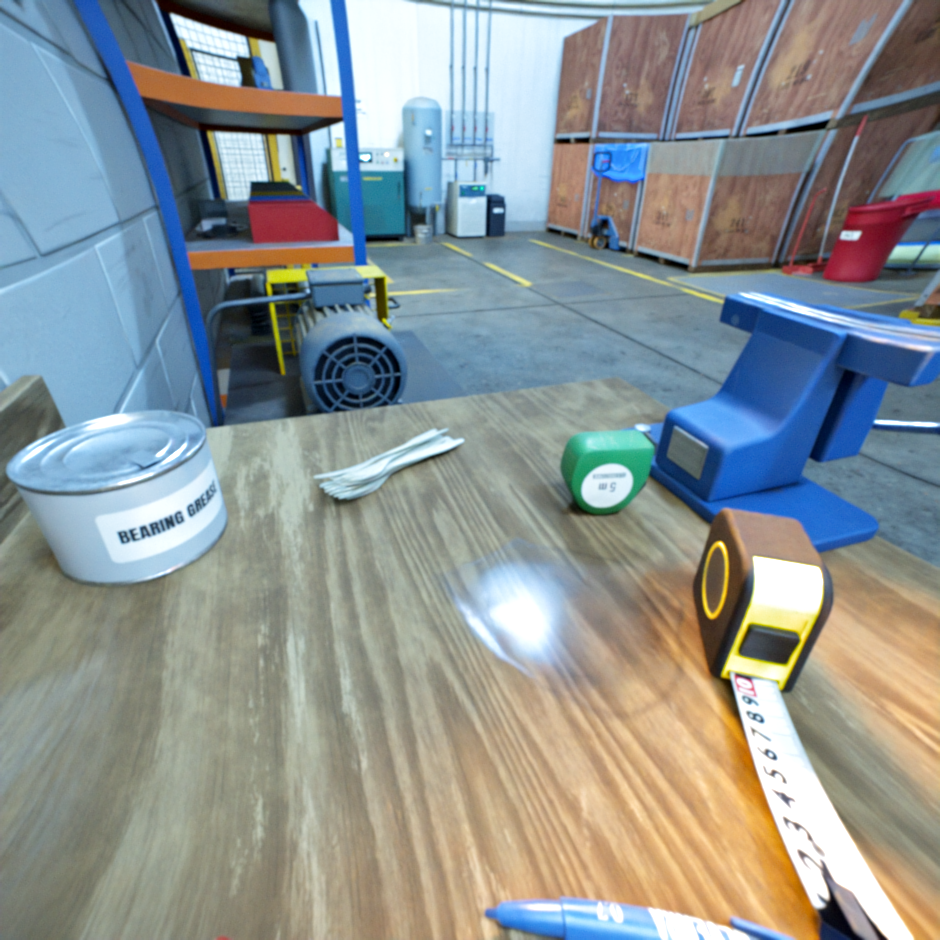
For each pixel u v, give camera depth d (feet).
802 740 0.950
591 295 16.715
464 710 0.984
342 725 0.954
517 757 0.909
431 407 2.157
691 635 1.147
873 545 1.427
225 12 7.835
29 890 0.800
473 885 0.753
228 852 0.789
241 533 1.427
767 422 1.481
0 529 1.384
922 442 8.307
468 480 1.673
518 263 21.489
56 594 1.226
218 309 2.994
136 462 1.216
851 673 1.075
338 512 1.515
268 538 1.410
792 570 0.935
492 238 27.738
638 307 15.476
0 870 0.823
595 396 2.279
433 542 1.403
